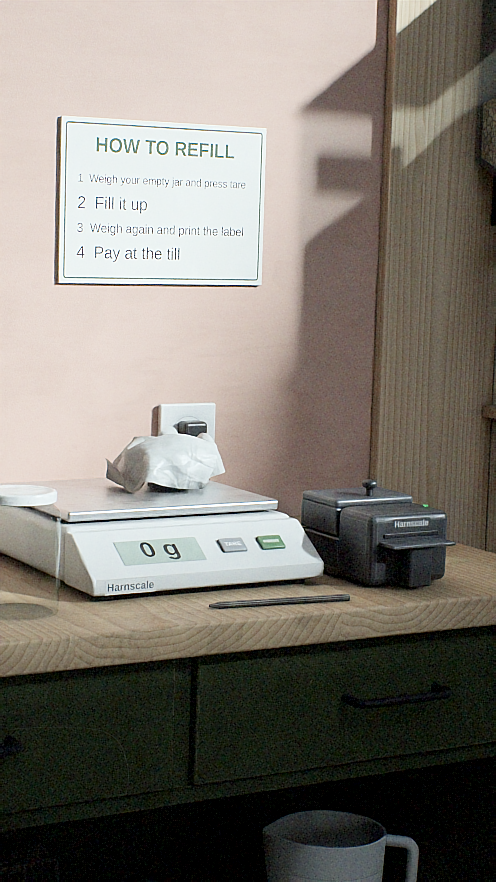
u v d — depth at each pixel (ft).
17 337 7.535
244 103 7.940
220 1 7.822
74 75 7.524
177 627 6.002
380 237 8.359
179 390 7.948
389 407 8.433
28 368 7.577
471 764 7.518
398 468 8.500
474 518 8.762
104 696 5.990
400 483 8.517
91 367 7.722
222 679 6.212
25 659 5.735
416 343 8.466
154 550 6.485
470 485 8.725
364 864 7.129
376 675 6.538
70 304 7.638
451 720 6.735
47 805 5.933
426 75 8.314
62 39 7.478
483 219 8.574
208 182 7.877
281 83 8.021
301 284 8.197
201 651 6.057
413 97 8.293
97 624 5.978
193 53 7.786
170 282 7.842
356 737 6.526
